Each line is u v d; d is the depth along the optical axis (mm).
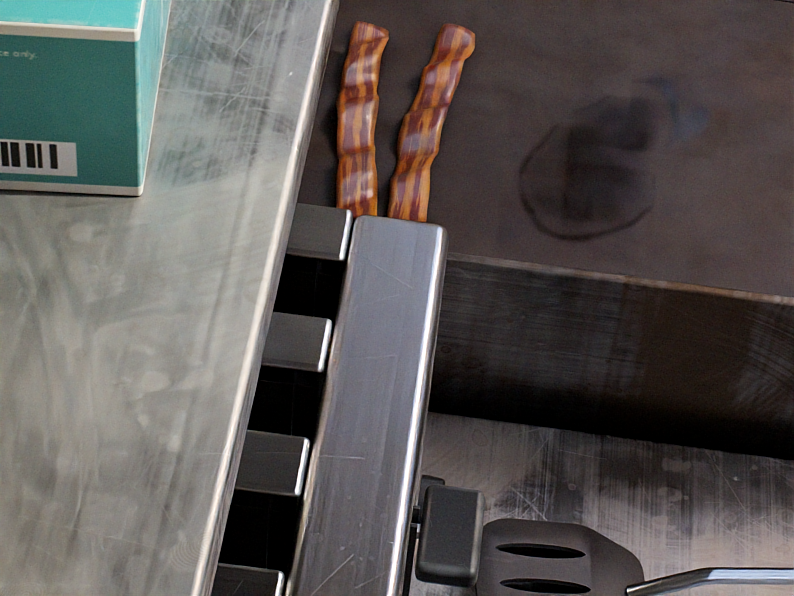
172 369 540
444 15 1328
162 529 503
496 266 1056
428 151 1230
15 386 532
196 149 601
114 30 542
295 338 879
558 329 1083
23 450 517
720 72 1310
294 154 604
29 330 546
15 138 568
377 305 897
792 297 1057
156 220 579
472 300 1075
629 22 1339
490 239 1184
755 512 1082
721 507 1082
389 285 906
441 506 856
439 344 1100
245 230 579
